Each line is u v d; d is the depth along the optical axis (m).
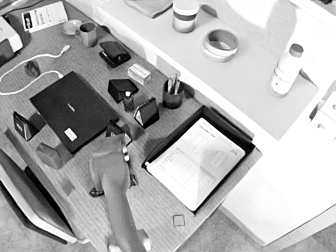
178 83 1.115
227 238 1.681
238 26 0.858
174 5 0.780
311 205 1.102
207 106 1.235
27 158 1.062
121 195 0.541
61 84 1.220
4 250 1.534
